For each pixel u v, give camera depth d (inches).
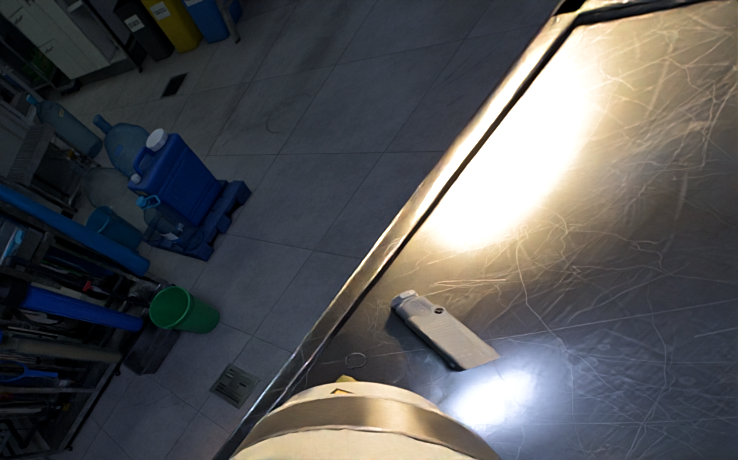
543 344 7.27
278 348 46.68
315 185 48.64
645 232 6.71
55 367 60.76
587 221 7.25
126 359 60.40
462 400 7.92
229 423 48.93
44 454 65.37
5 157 85.01
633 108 7.18
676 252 6.41
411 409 2.45
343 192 45.73
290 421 2.46
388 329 9.21
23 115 119.05
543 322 7.34
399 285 9.27
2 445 57.87
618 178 7.10
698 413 5.89
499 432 7.41
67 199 98.96
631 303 6.63
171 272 63.80
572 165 7.59
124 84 92.35
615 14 7.65
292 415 2.61
